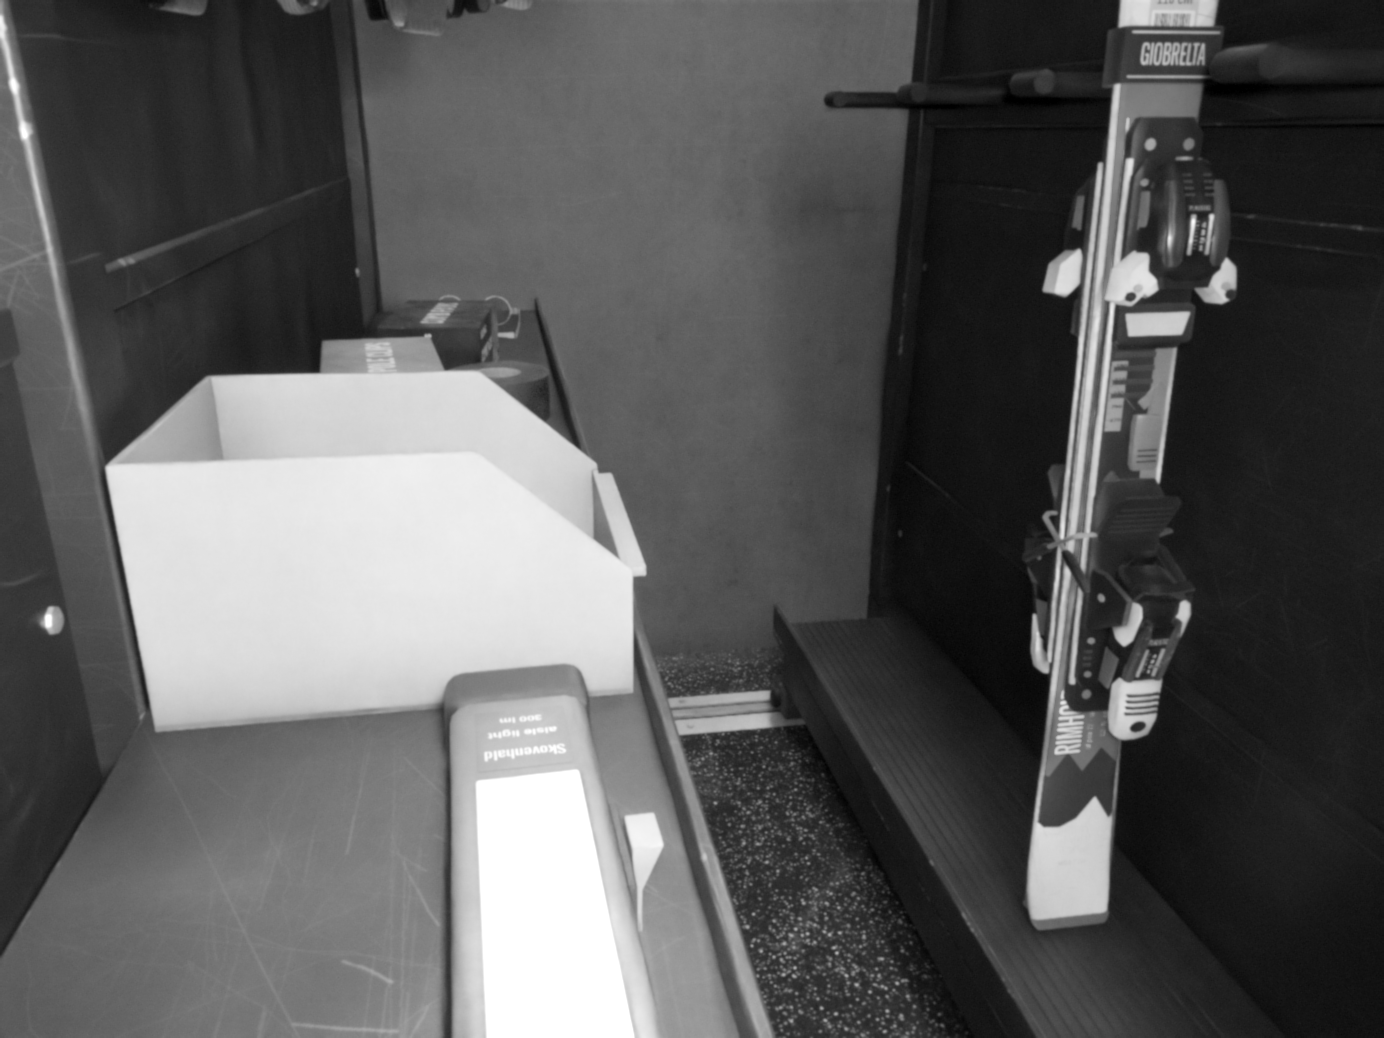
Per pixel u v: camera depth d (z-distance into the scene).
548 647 0.438
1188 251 0.788
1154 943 1.010
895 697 1.430
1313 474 0.840
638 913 0.310
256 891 0.335
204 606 0.406
